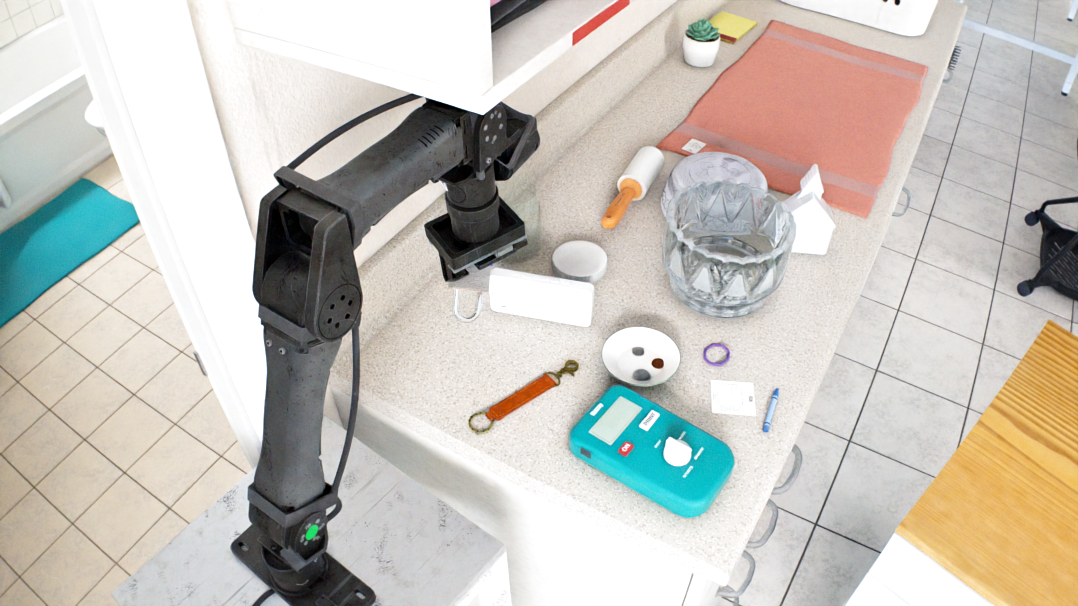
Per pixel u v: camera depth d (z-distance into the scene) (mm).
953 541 1040
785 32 1872
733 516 937
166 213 813
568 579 1129
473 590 909
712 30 1686
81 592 1743
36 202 2851
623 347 1115
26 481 1961
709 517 936
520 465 987
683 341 1139
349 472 992
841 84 1693
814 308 1191
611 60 1533
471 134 792
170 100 699
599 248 1254
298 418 735
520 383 1080
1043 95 3629
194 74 707
